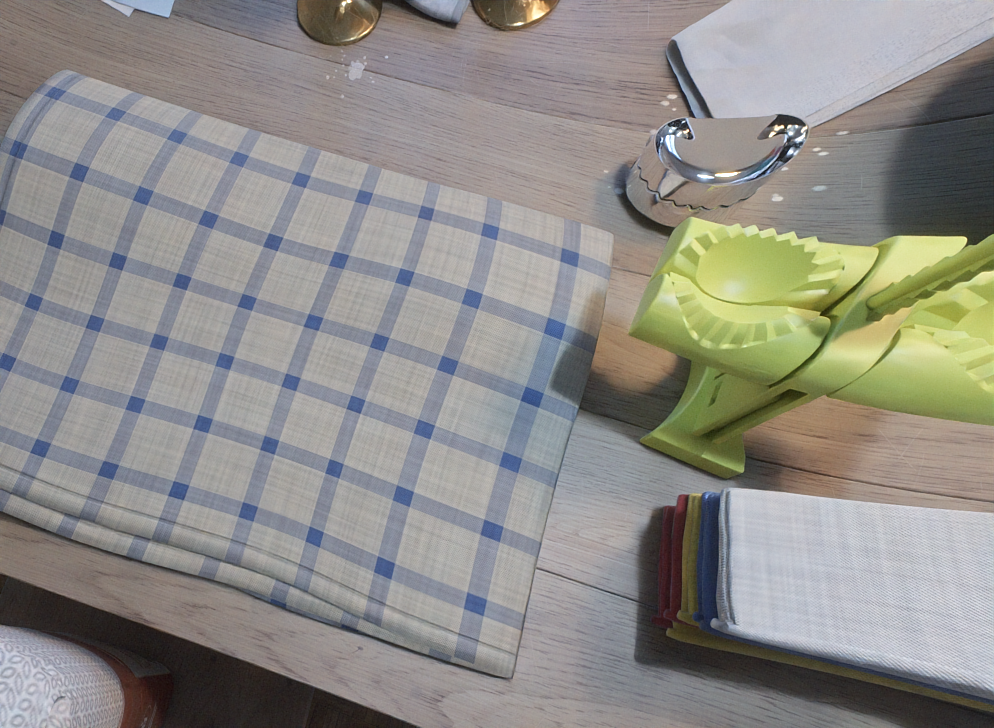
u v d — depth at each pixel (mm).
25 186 518
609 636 443
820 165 541
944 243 386
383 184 532
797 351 377
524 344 485
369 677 438
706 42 565
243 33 599
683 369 498
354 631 447
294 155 544
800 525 384
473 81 579
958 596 373
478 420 481
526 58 584
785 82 556
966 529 383
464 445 477
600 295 495
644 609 448
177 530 461
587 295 493
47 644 451
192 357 499
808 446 479
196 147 531
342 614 444
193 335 504
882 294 374
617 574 455
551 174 551
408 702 433
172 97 580
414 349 491
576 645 442
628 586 453
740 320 393
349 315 498
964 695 381
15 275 519
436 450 476
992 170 530
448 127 566
